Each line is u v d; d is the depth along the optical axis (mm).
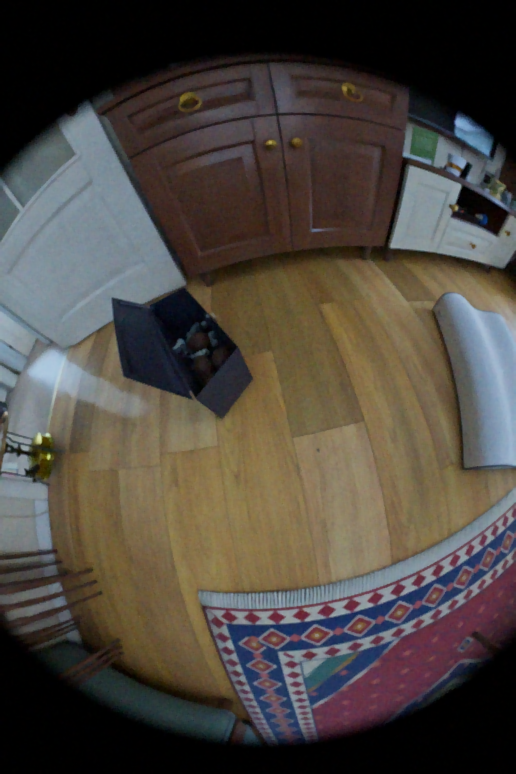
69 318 666
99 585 342
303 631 256
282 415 484
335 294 612
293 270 697
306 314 593
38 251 300
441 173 189
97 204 300
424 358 473
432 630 157
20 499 352
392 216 442
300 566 342
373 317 553
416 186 281
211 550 383
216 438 489
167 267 658
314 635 245
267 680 175
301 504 400
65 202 219
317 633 247
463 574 213
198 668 205
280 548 367
